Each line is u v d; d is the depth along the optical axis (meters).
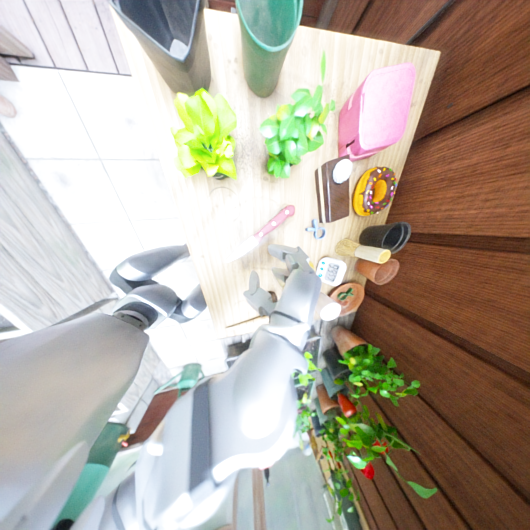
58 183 0.722
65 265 0.776
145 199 0.823
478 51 0.198
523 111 0.173
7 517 0.060
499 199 0.196
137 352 0.247
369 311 0.441
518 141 0.178
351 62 0.201
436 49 0.237
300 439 0.635
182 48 0.165
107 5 0.541
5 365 0.144
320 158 0.247
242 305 0.357
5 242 0.591
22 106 0.599
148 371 1.253
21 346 0.161
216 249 0.280
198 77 0.152
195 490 0.054
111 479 4.146
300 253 0.159
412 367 0.335
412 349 0.331
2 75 0.545
